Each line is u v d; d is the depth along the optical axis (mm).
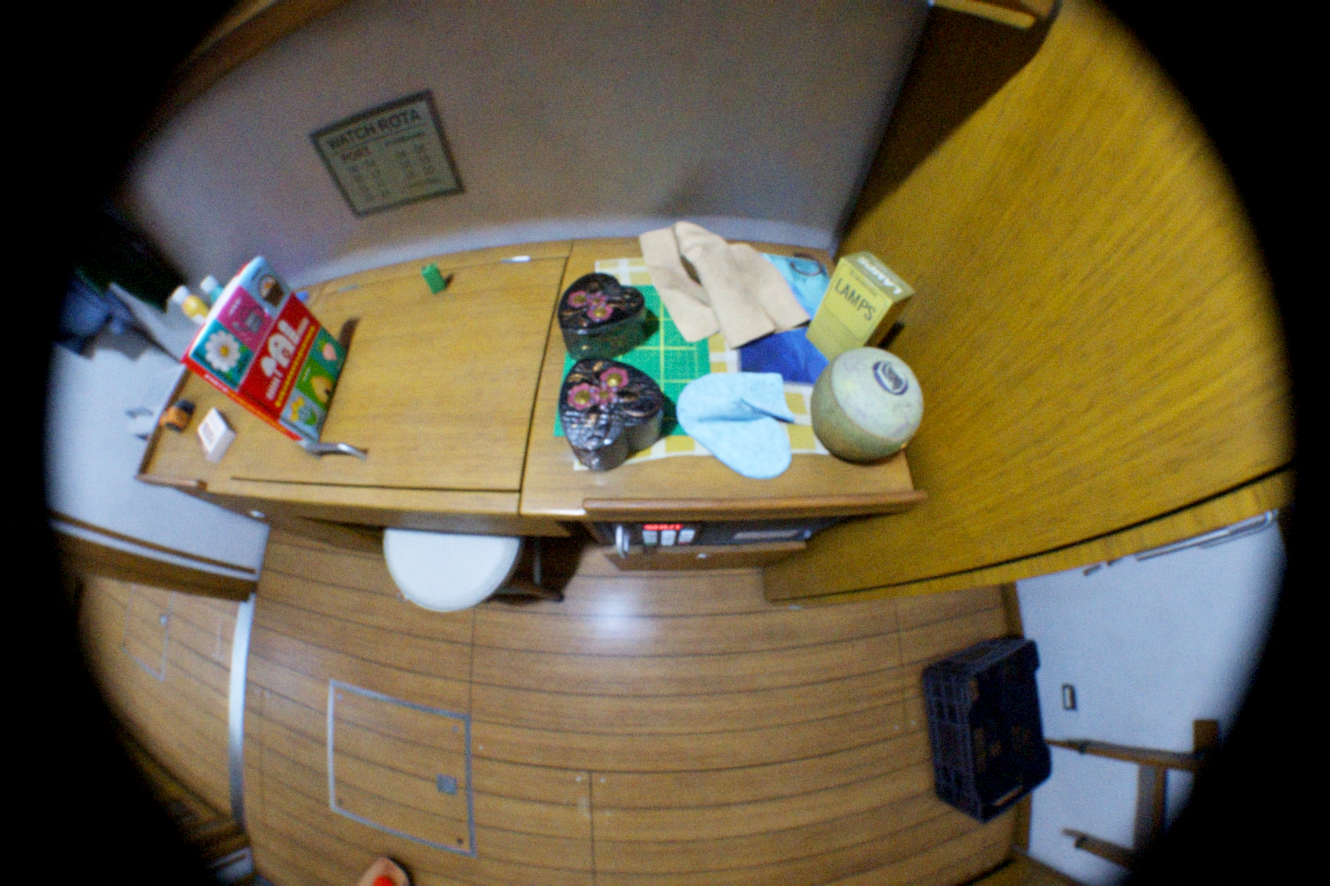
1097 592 630
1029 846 521
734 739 842
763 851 684
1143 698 399
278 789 585
